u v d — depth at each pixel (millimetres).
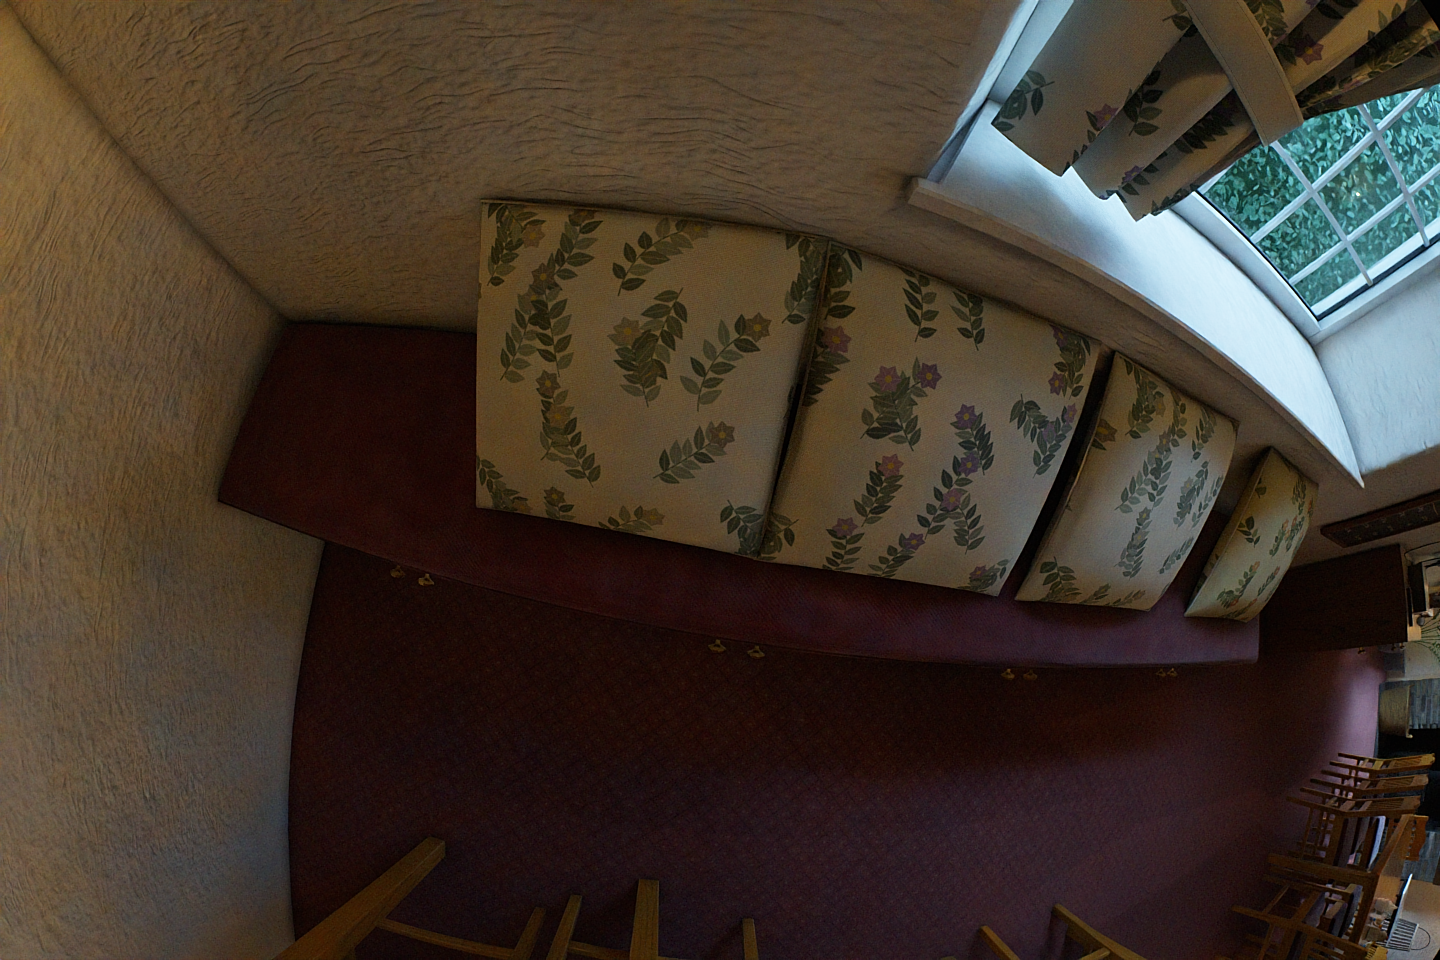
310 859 761
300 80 255
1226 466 456
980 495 505
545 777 917
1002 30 189
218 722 616
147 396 435
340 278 618
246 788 662
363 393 680
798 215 434
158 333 430
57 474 265
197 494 588
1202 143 206
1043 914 799
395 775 879
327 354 703
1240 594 546
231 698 669
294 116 298
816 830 908
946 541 540
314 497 626
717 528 577
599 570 625
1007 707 1004
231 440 666
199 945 329
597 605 619
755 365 480
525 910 804
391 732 912
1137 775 928
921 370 457
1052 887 829
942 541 540
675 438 508
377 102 307
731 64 280
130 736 370
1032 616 630
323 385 682
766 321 462
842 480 527
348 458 646
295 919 679
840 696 1007
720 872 870
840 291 460
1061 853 864
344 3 189
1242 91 120
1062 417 464
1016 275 419
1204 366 401
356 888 758
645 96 321
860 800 932
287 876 718
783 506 578
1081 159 328
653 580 625
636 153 387
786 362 491
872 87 273
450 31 246
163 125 230
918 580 599
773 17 232
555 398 497
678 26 250
